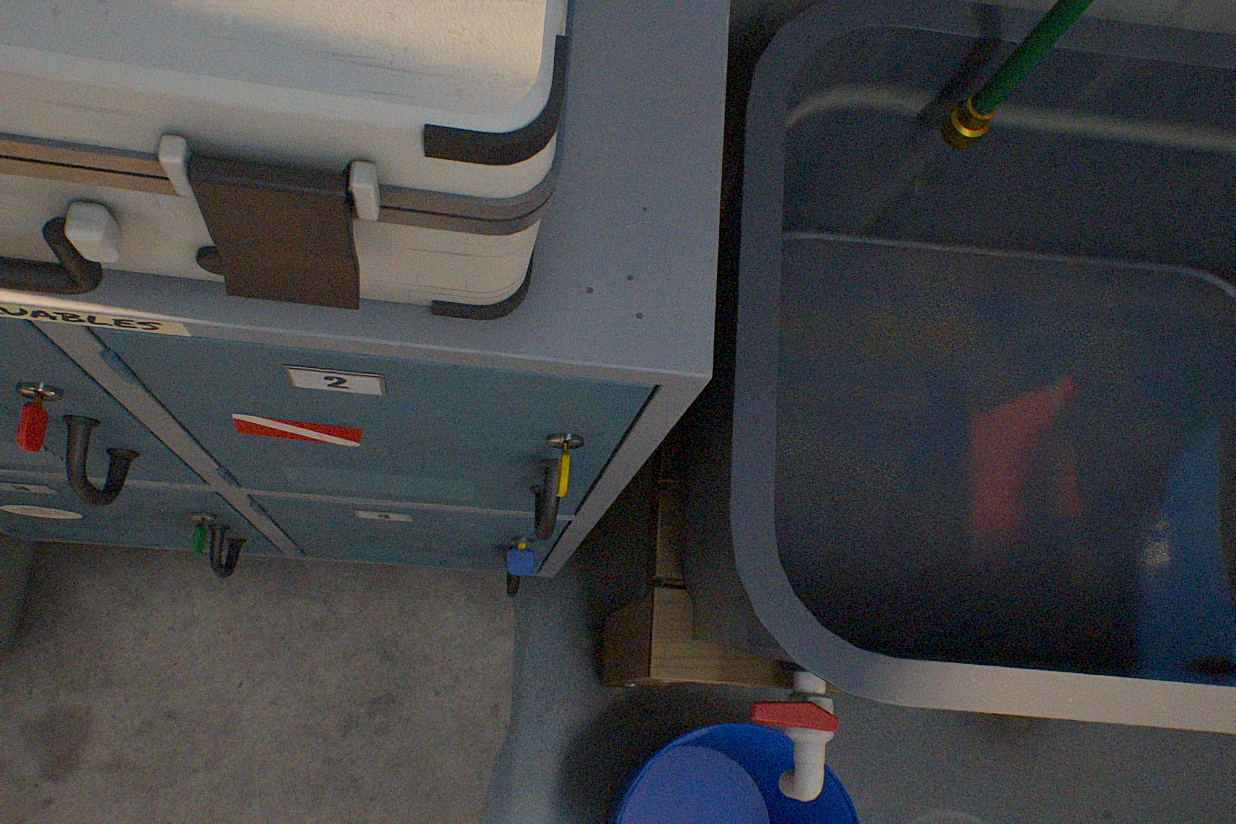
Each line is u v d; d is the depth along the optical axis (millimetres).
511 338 521
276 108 350
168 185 393
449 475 794
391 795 1353
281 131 360
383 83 353
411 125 354
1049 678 678
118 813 1305
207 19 349
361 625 1397
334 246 397
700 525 921
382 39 357
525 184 389
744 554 668
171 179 371
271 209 377
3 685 1321
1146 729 1518
